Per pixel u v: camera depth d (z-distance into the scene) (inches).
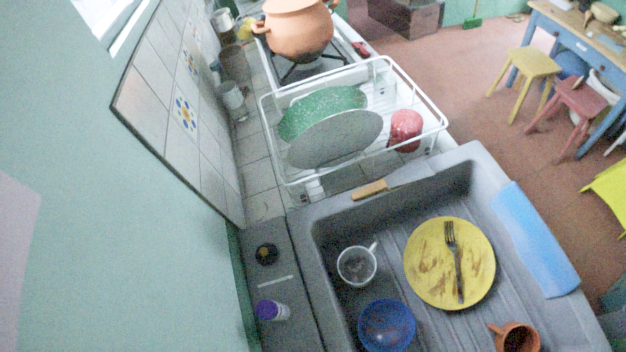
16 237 4.27
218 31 44.12
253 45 44.45
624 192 37.38
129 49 13.00
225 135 28.82
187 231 13.95
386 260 23.09
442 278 20.82
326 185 25.70
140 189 10.89
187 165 16.32
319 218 21.43
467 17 94.43
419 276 21.18
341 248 24.73
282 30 26.23
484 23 94.64
